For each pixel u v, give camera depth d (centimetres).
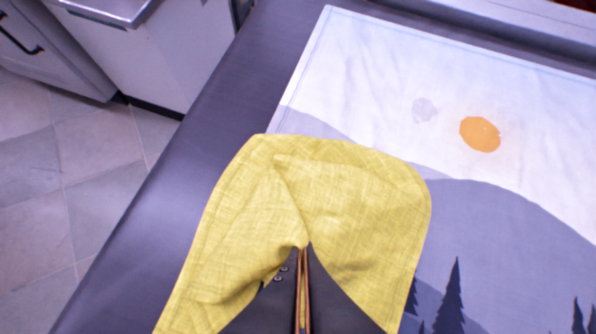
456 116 27.6
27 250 97.8
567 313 20.6
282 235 14.9
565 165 26.0
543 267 21.9
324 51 30.2
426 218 22.5
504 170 25.4
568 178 25.5
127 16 66.3
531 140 27.0
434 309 20.2
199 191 22.8
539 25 31.8
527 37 32.6
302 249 14.1
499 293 20.9
